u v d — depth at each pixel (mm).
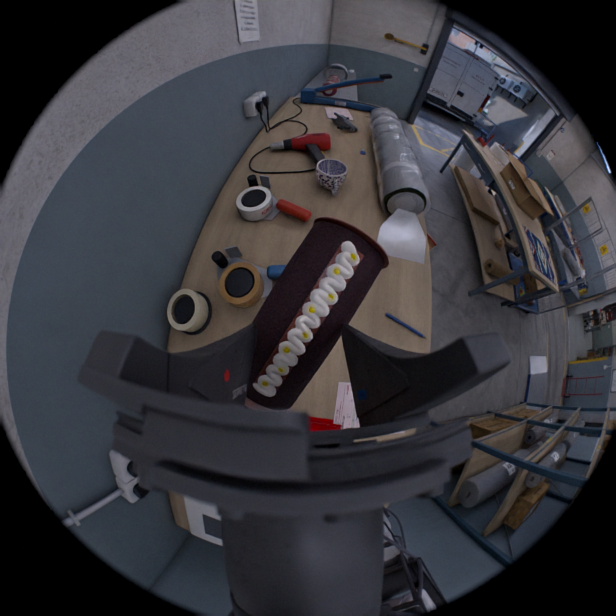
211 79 232
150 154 228
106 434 184
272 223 538
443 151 2090
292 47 435
